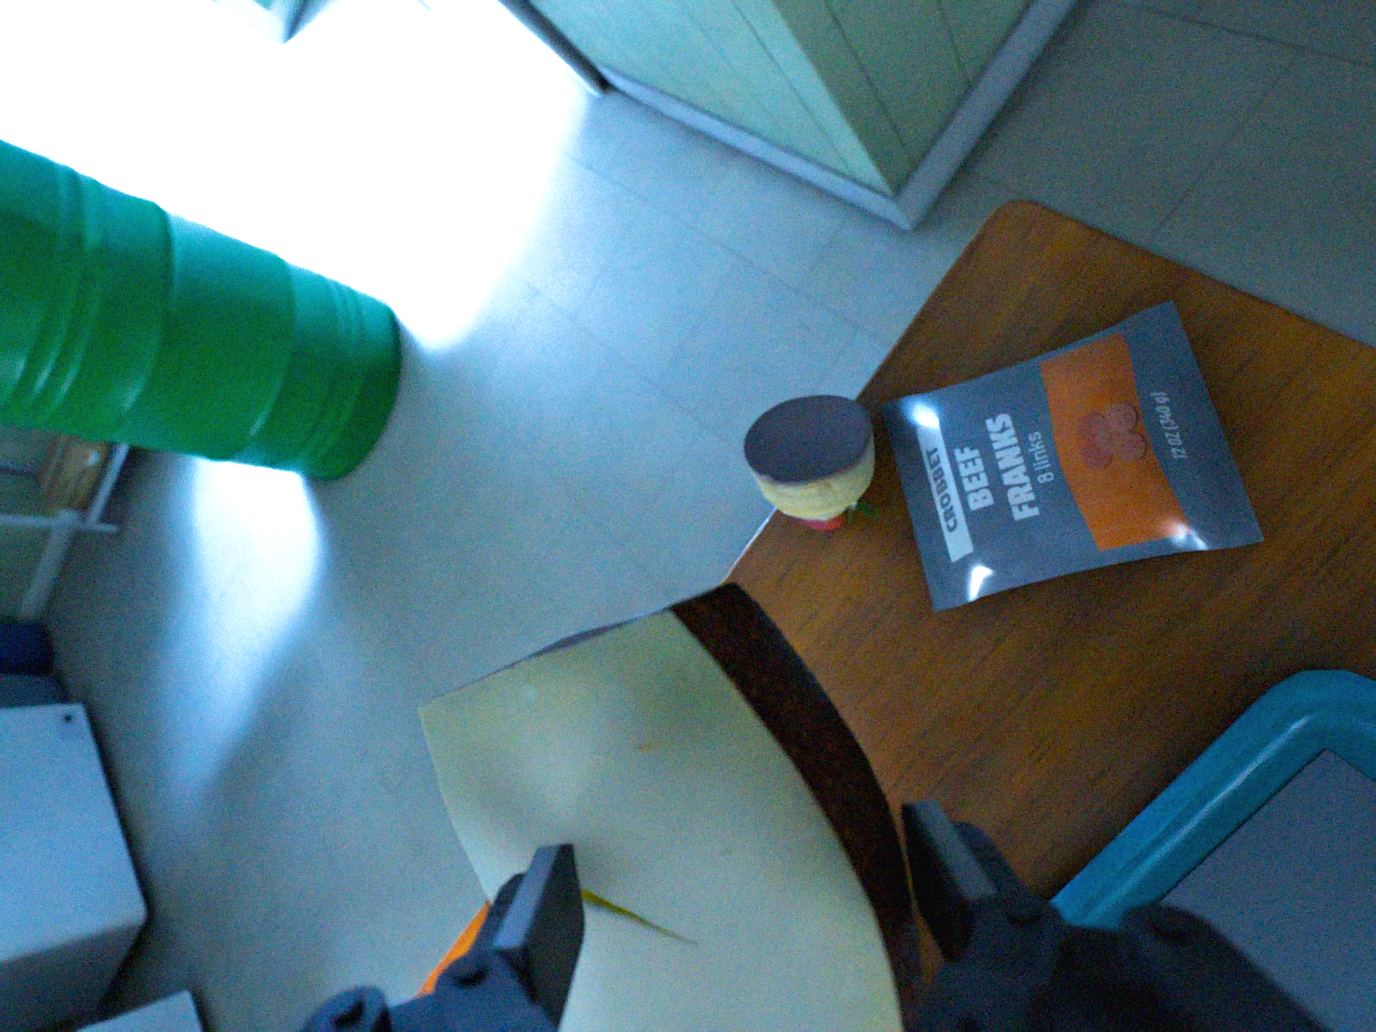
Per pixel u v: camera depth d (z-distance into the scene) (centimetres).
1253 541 34.9
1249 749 34.2
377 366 196.5
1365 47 93.3
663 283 153.7
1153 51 107.1
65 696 310.4
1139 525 35.8
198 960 226.3
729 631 14.3
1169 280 39.8
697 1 92.3
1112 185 108.2
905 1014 12.9
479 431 180.4
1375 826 32.5
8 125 335.4
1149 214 105.1
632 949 15.8
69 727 277.2
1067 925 11.4
